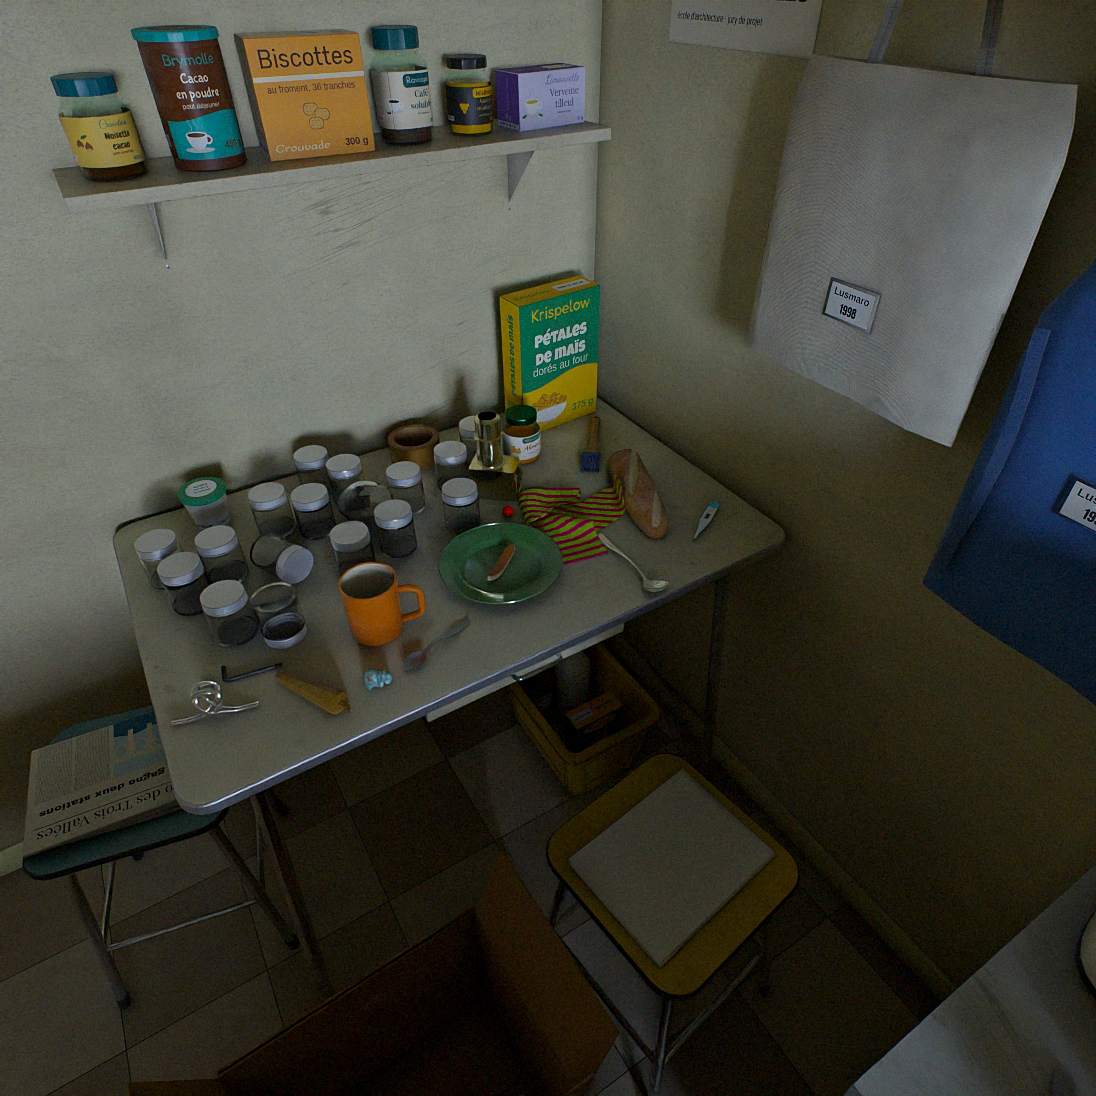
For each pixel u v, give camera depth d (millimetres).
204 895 1542
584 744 1674
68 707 1452
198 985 1409
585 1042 965
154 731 1288
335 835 1642
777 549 1244
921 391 907
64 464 1206
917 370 899
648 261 1381
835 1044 1324
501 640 1069
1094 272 717
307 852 1612
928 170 810
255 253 1184
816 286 981
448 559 1188
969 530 923
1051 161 723
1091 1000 585
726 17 1054
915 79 795
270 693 997
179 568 1077
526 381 1436
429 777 1754
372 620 1025
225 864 1593
